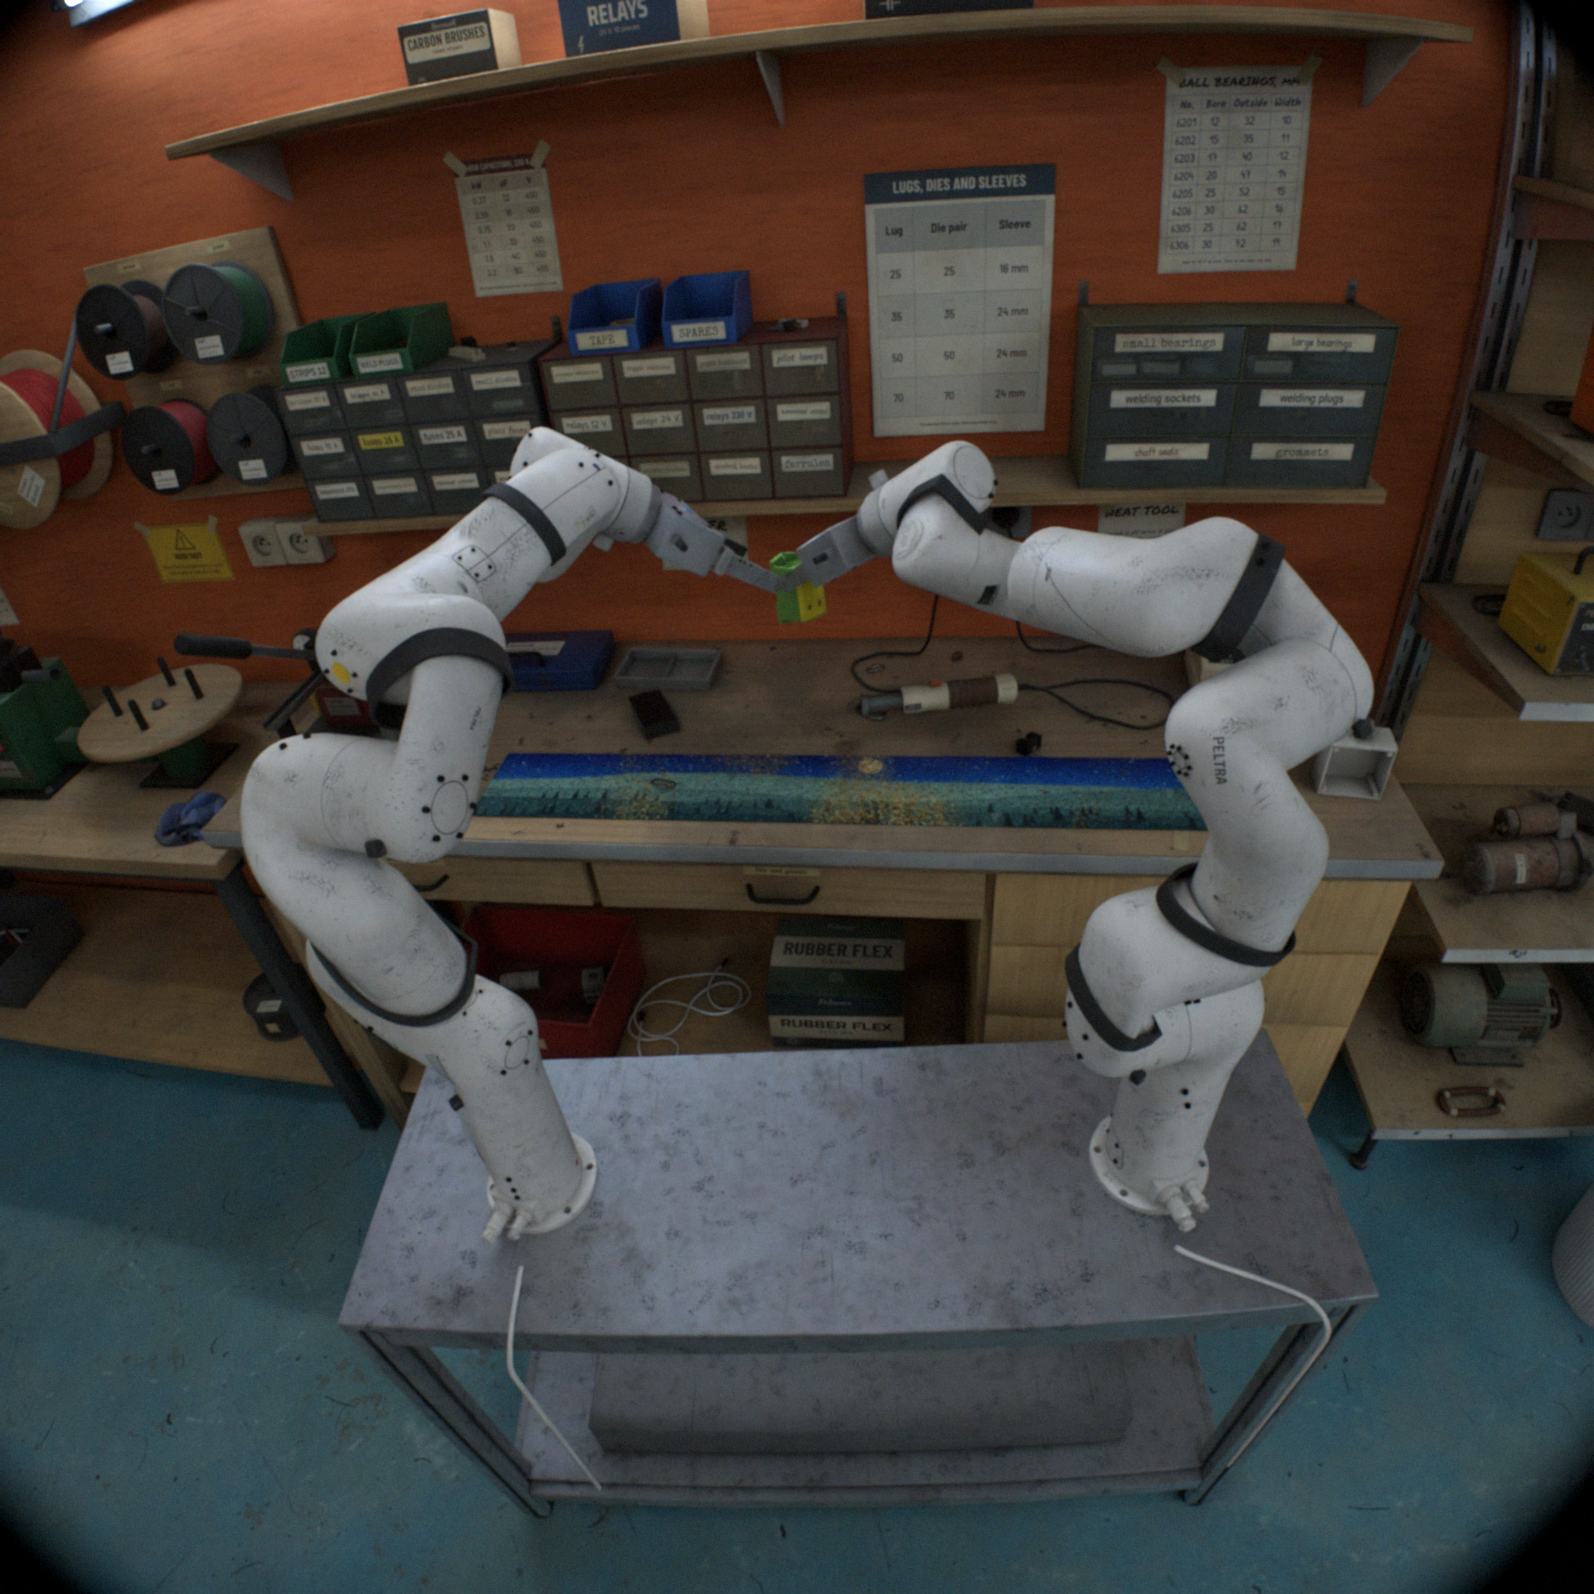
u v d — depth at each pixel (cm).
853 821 127.9
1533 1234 151.6
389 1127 197.1
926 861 122.9
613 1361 131.8
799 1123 106.5
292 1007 173.0
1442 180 114.8
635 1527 133.1
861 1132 104.8
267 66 126.6
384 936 69.7
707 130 126.6
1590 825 149.0
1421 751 165.1
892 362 142.1
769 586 106.0
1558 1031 165.4
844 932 185.4
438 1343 92.9
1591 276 114.7
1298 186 119.2
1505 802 160.2
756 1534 131.3
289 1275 170.4
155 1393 151.6
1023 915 128.1
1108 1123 101.5
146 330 141.8
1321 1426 133.4
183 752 165.8
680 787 138.0
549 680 163.7
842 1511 133.0
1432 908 142.2
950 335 138.5
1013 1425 120.1
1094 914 75.4
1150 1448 123.2
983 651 162.5
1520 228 110.7
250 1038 198.1
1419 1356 139.1
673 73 122.6
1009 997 138.4
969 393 143.2
